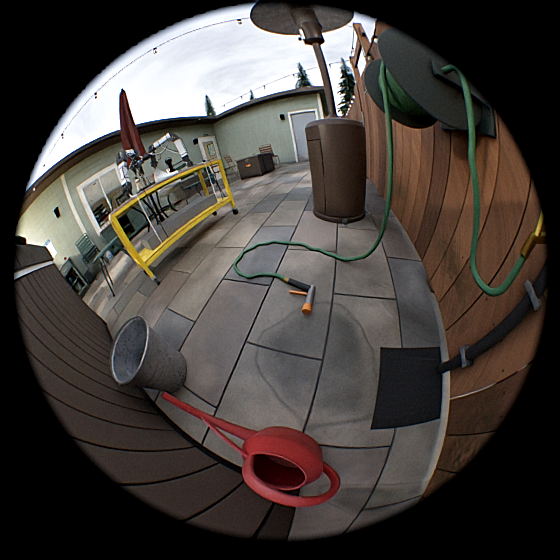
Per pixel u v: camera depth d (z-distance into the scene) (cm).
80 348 17.4
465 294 26.5
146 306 80.8
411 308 51.0
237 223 140.5
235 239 117.6
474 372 11.9
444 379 24.8
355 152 72.0
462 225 27.6
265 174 361.2
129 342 39.4
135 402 24.1
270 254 94.8
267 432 25.1
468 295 24.8
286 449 17.8
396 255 74.9
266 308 67.1
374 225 100.6
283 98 318.3
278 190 203.7
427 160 40.3
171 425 27.5
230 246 111.3
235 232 126.8
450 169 26.0
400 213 90.1
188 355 54.2
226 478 12.0
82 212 120.9
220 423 25.1
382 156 107.0
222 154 539.0
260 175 347.4
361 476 11.8
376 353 43.4
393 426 22.4
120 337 35.9
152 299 84.9
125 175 58.3
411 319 47.6
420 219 61.4
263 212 148.0
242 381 45.2
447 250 39.0
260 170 337.1
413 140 45.5
